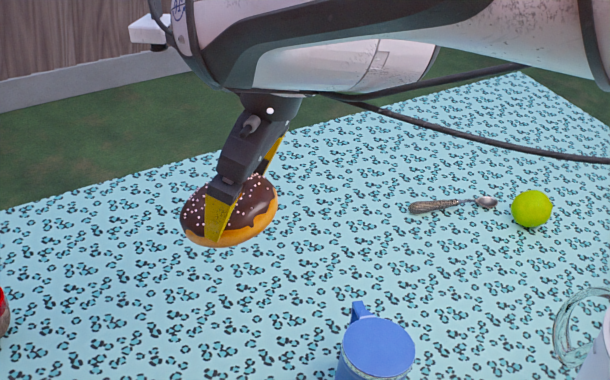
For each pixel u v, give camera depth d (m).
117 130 2.549
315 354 0.820
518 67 0.337
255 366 0.794
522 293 0.957
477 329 0.888
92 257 0.905
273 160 1.153
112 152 2.427
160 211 1.004
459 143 1.282
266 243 0.977
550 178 1.223
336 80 0.395
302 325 0.857
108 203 1.003
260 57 0.346
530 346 0.873
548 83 3.430
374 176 1.153
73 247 0.916
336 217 1.047
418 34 0.252
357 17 0.255
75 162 2.349
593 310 0.944
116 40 2.683
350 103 0.444
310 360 0.812
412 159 1.213
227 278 0.908
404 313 0.897
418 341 0.858
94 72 2.705
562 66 0.235
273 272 0.930
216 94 2.870
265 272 0.928
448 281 0.959
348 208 1.070
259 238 0.984
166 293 0.871
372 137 1.257
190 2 0.347
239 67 0.351
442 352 0.848
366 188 1.121
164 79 2.923
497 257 1.017
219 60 0.350
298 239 0.993
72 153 2.391
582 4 0.201
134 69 2.819
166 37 0.545
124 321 0.822
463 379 0.815
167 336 0.813
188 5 0.348
